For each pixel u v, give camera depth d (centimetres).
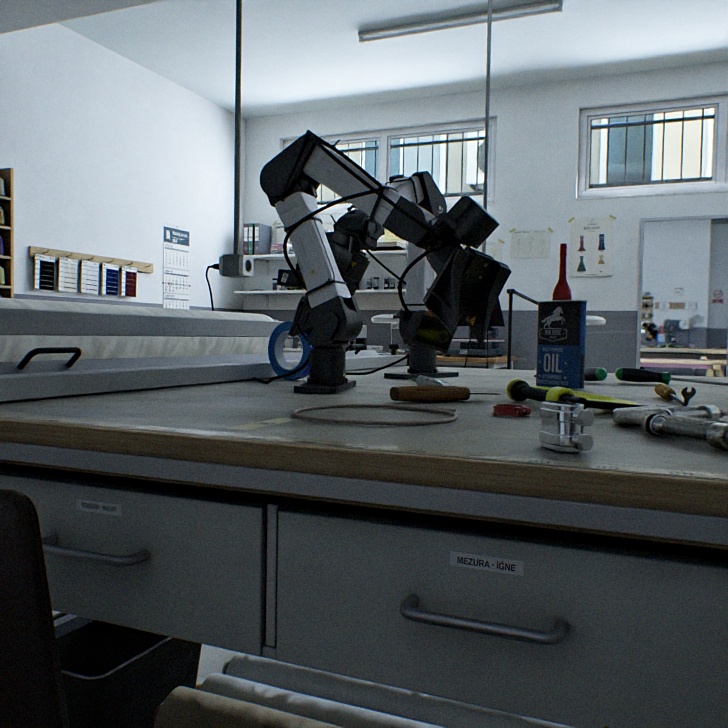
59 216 453.3
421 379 132.3
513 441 66.3
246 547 66.8
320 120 611.1
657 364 510.6
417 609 57.1
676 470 52.9
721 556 63.2
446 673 59.4
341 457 59.8
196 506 68.9
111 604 73.5
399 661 61.1
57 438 72.3
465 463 55.6
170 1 414.9
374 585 61.8
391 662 61.4
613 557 53.9
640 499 50.6
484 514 54.5
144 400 99.2
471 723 141.2
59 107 450.5
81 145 467.9
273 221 632.1
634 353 517.6
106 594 73.7
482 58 491.7
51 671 58.8
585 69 508.5
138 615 72.1
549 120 536.2
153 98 529.5
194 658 182.9
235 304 635.8
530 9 411.5
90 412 83.6
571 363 132.9
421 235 113.4
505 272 106.3
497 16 421.2
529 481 53.7
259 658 163.0
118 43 477.0
